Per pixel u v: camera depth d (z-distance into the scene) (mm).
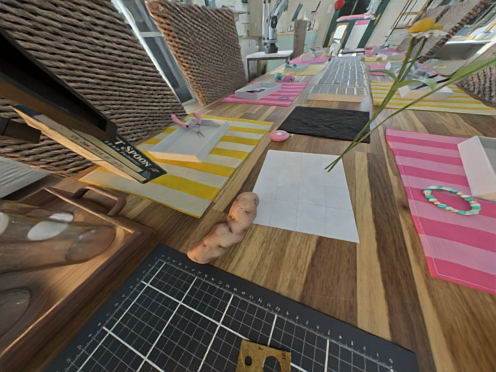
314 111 384
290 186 207
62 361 101
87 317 119
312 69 809
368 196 188
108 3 235
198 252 120
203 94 478
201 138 311
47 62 213
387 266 133
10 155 206
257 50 3385
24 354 97
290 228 163
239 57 582
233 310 115
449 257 133
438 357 95
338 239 152
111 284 134
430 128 299
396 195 187
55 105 59
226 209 186
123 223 150
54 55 216
